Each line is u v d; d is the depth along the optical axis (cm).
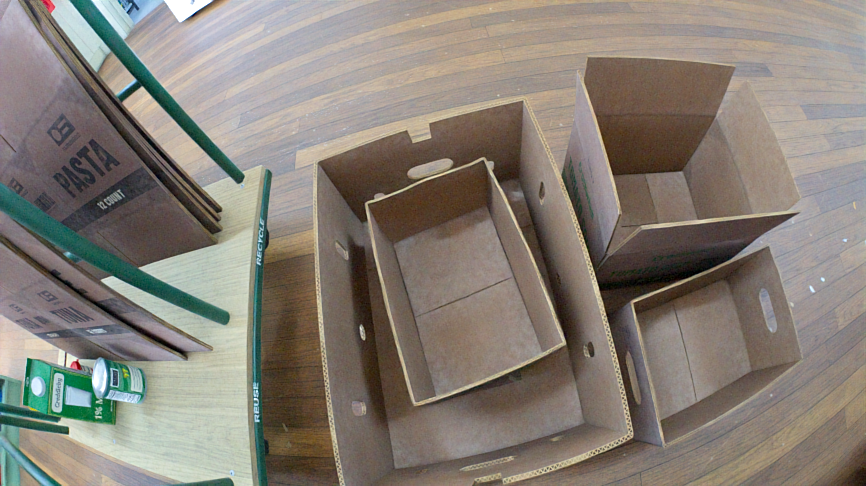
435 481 41.7
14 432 73.9
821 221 54.8
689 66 43.8
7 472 60.1
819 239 53.6
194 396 49.9
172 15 176.2
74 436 50.6
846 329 43.5
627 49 84.9
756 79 74.0
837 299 47.0
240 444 45.7
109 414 49.1
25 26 17.3
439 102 87.7
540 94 83.3
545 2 97.4
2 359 101.7
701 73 44.3
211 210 59.7
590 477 51.6
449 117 55.3
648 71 46.3
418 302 67.5
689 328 56.2
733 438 46.3
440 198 66.4
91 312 34.3
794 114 67.0
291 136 93.7
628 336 47.9
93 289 31.3
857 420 34.4
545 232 61.4
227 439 46.2
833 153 59.3
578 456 34.7
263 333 73.3
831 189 56.3
